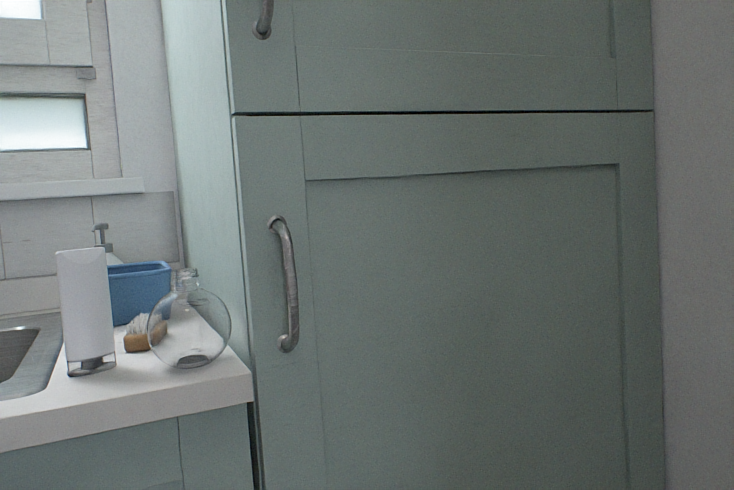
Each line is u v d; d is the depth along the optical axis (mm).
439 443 717
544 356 777
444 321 713
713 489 803
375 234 671
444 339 714
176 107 1036
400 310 688
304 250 629
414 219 691
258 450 636
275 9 606
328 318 652
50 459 539
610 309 821
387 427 687
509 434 759
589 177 796
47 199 1053
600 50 795
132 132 1112
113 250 1100
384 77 659
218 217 729
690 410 825
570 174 782
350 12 648
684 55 784
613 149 801
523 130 739
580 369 803
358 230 662
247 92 598
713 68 749
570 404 799
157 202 1128
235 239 639
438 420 715
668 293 841
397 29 672
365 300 669
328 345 653
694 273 800
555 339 783
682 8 781
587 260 800
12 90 1070
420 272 697
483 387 740
